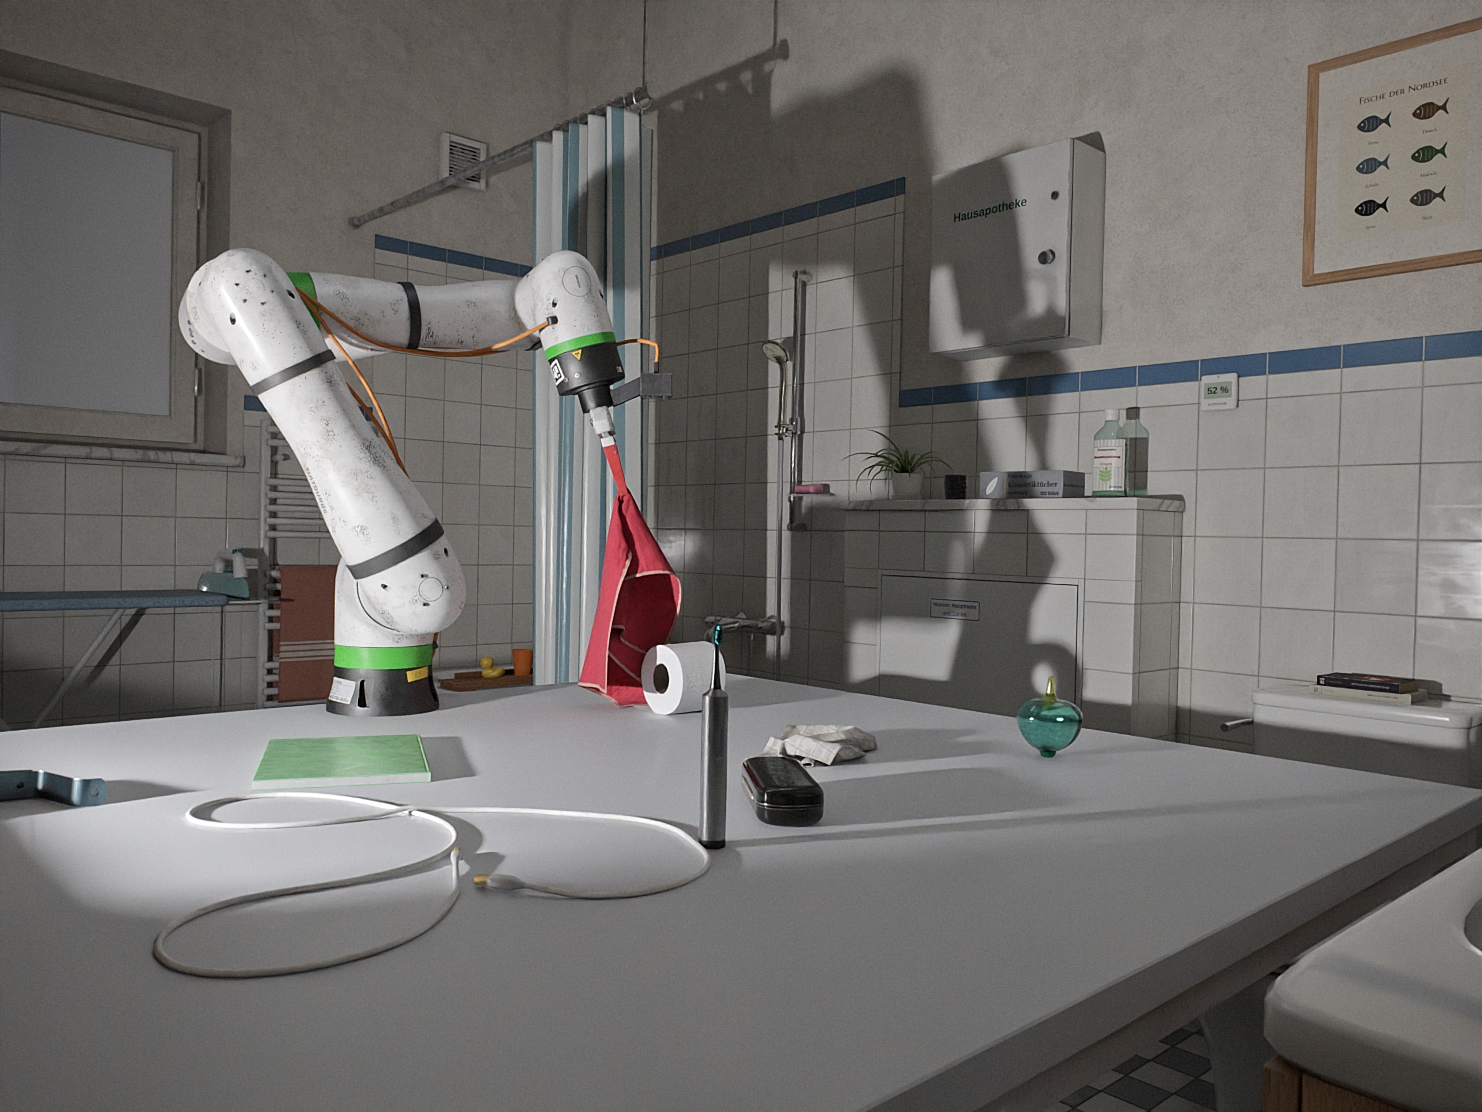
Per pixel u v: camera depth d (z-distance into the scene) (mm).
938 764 1307
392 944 695
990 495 2751
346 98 3818
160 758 1246
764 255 3566
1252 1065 1842
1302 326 2371
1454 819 1137
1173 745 1464
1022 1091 622
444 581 1425
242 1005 609
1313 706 2157
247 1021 590
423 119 4010
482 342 1661
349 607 1555
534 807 1061
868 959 695
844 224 3316
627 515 1624
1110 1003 666
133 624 3406
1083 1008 645
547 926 741
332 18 3778
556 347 1579
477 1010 609
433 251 4040
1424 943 652
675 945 712
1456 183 2151
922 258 3113
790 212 3479
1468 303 2148
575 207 2729
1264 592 2418
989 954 708
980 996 643
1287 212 2395
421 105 4004
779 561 3350
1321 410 2335
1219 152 2503
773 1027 596
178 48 3456
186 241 3655
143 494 3415
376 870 855
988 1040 586
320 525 3692
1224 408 2469
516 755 1305
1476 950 645
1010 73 2906
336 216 3805
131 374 3576
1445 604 2167
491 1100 513
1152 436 2607
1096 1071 677
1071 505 2510
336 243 3808
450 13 4071
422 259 4013
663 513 3934
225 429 3593
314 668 3656
